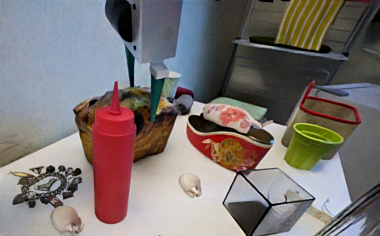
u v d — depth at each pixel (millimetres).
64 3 414
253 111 671
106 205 308
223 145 465
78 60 494
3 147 426
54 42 428
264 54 1720
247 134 420
